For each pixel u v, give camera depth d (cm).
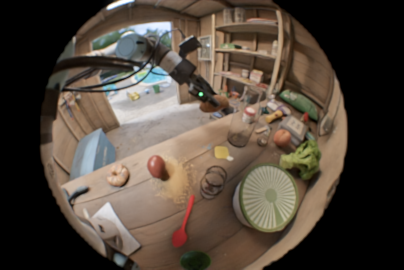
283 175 19.5
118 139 160.7
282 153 32.5
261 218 13.3
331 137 16.2
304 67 48.3
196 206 22.6
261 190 18.3
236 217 19.2
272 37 60.0
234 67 134.0
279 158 31.0
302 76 56.0
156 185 27.0
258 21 42.9
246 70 111.0
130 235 14.2
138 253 10.6
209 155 34.9
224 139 40.2
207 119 194.7
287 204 13.6
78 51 53.7
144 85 412.7
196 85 25.2
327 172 10.7
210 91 32.1
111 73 1353.6
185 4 75.6
